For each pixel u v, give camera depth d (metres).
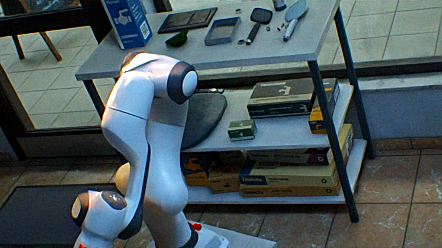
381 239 3.162
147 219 2.114
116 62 3.226
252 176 3.399
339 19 3.190
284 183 3.351
